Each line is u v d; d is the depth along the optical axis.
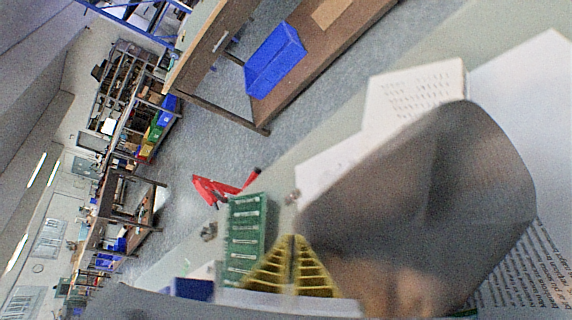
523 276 0.139
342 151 0.301
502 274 0.147
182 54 1.371
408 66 0.262
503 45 0.187
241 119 1.791
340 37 1.435
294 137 1.706
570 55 0.153
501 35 0.191
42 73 4.006
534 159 0.152
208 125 3.042
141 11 7.257
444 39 0.234
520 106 0.167
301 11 1.915
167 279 0.587
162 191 3.744
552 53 0.160
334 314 0.089
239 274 0.349
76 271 5.291
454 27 0.228
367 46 1.439
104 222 2.848
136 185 5.729
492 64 0.190
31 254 8.353
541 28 0.170
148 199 3.489
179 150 3.677
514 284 0.141
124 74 7.058
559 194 0.138
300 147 0.362
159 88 6.058
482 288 0.154
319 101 1.625
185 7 2.813
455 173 0.169
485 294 0.151
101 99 7.533
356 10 1.397
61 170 10.647
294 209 0.333
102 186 3.273
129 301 0.078
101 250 3.508
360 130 0.290
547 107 0.154
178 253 0.578
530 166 0.153
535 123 0.157
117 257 3.960
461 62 0.186
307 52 1.652
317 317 0.081
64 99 7.461
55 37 4.500
